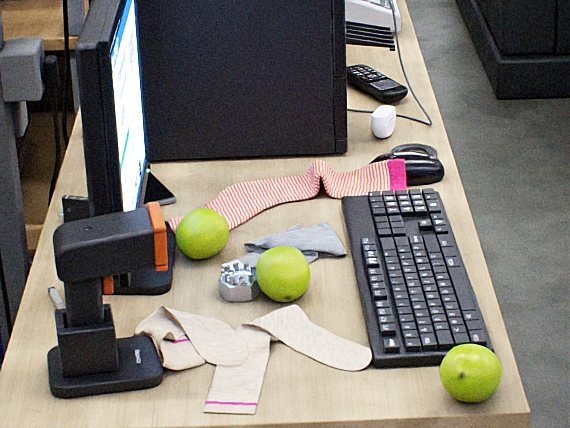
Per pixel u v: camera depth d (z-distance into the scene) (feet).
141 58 6.598
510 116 15.374
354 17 8.958
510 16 15.519
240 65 7.151
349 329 5.805
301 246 6.374
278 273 5.911
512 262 12.369
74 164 7.393
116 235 5.232
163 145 7.321
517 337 11.235
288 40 7.102
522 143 14.704
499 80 15.691
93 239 5.223
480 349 5.210
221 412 5.275
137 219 5.325
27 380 5.518
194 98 7.218
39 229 12.172
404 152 7.091
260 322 5.802
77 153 7.522
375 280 6.004
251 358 5.609
